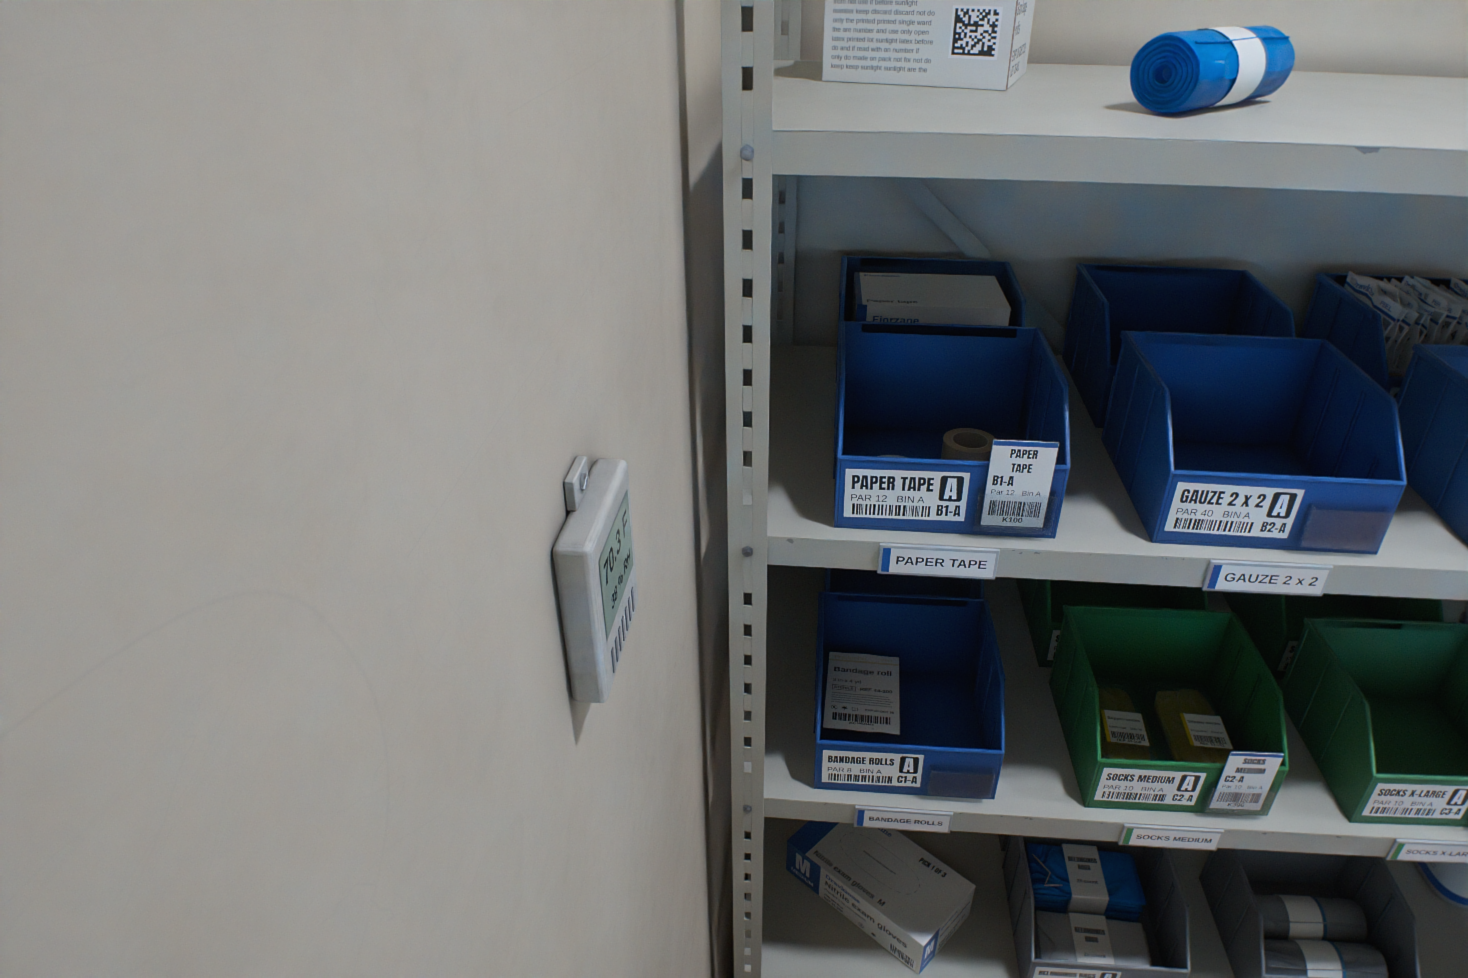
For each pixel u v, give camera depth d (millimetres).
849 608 1133
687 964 954
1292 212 1093
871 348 957
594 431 463
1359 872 1247
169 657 162
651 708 666
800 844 1312
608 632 431
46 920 135
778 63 1012
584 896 485
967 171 652
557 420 397
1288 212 1094
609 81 457
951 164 651
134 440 151
